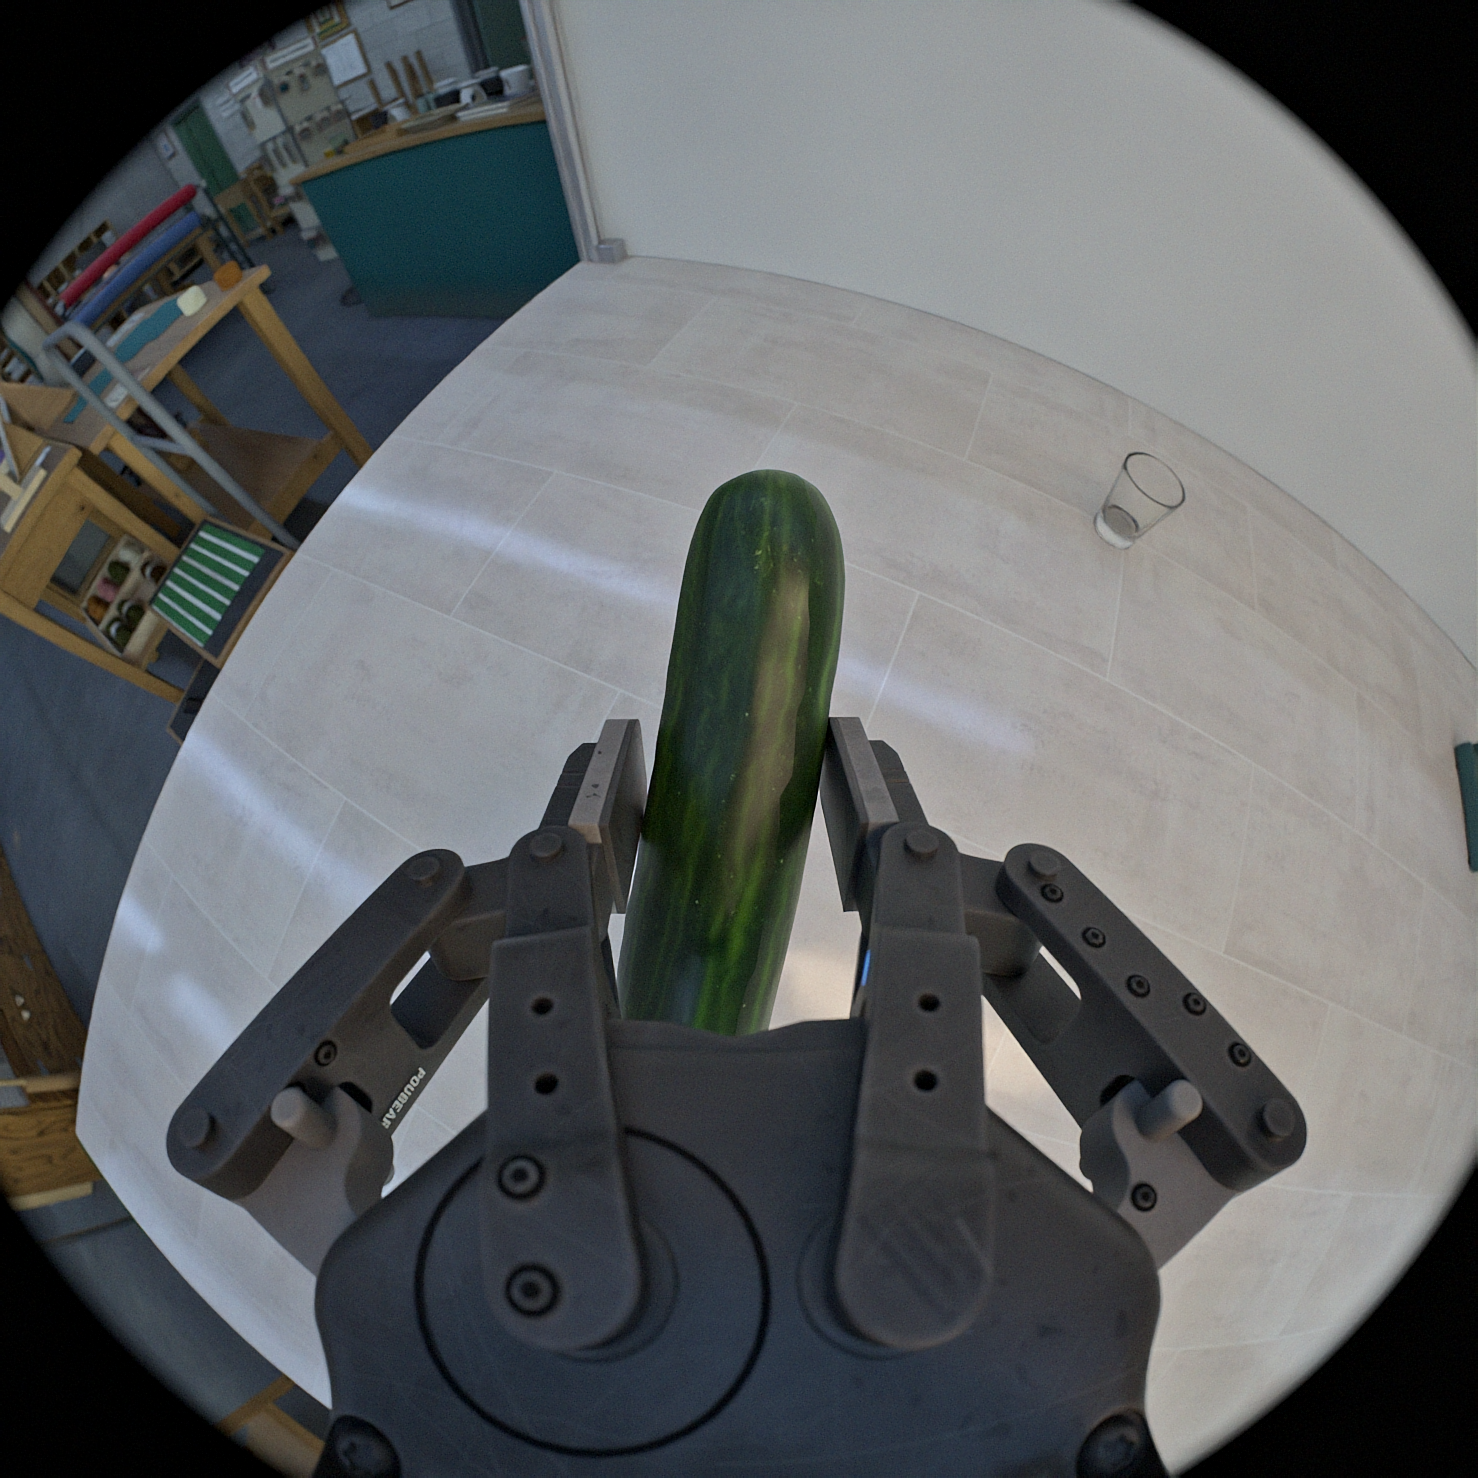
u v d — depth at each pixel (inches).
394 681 15.15
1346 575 15.53
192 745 14.93
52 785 52.32
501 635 15.40
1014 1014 2.93
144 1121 10.80
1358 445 12.34
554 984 2.15
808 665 3.95
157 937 12.89
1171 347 15.07
